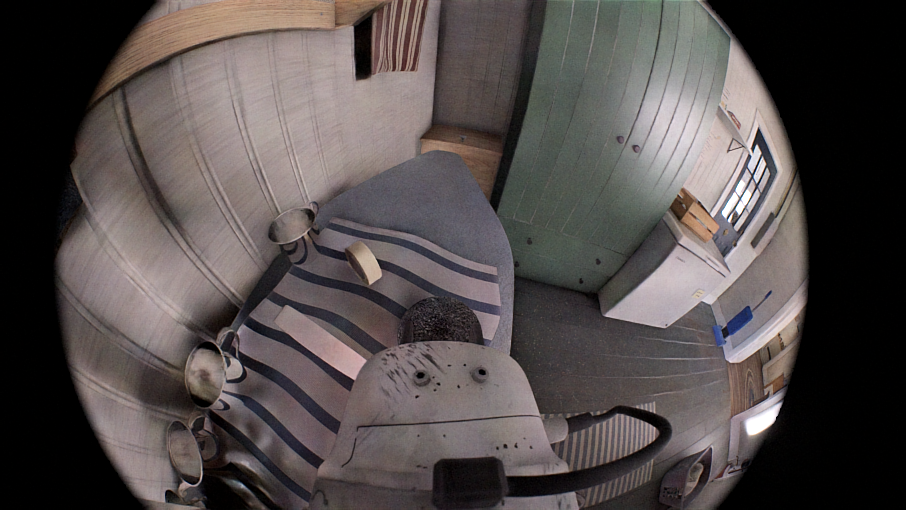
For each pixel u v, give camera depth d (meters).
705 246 0.549
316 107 0.319
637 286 0.893
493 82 0.890
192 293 0.171
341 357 0.137
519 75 0.815
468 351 0.072
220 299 0.225
